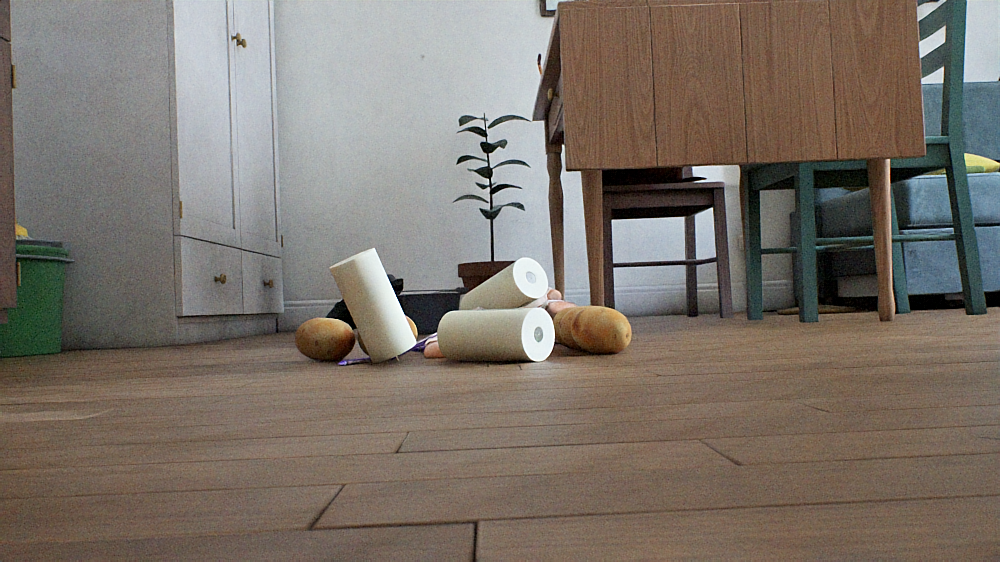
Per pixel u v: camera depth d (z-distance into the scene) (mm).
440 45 3749
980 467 354
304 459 445
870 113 1910
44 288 2138
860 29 1915
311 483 382
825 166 2165
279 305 3551
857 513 290
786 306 3725
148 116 2440
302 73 3735
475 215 3729
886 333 1453
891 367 825
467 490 353
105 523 322
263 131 3439
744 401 611
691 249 3274
